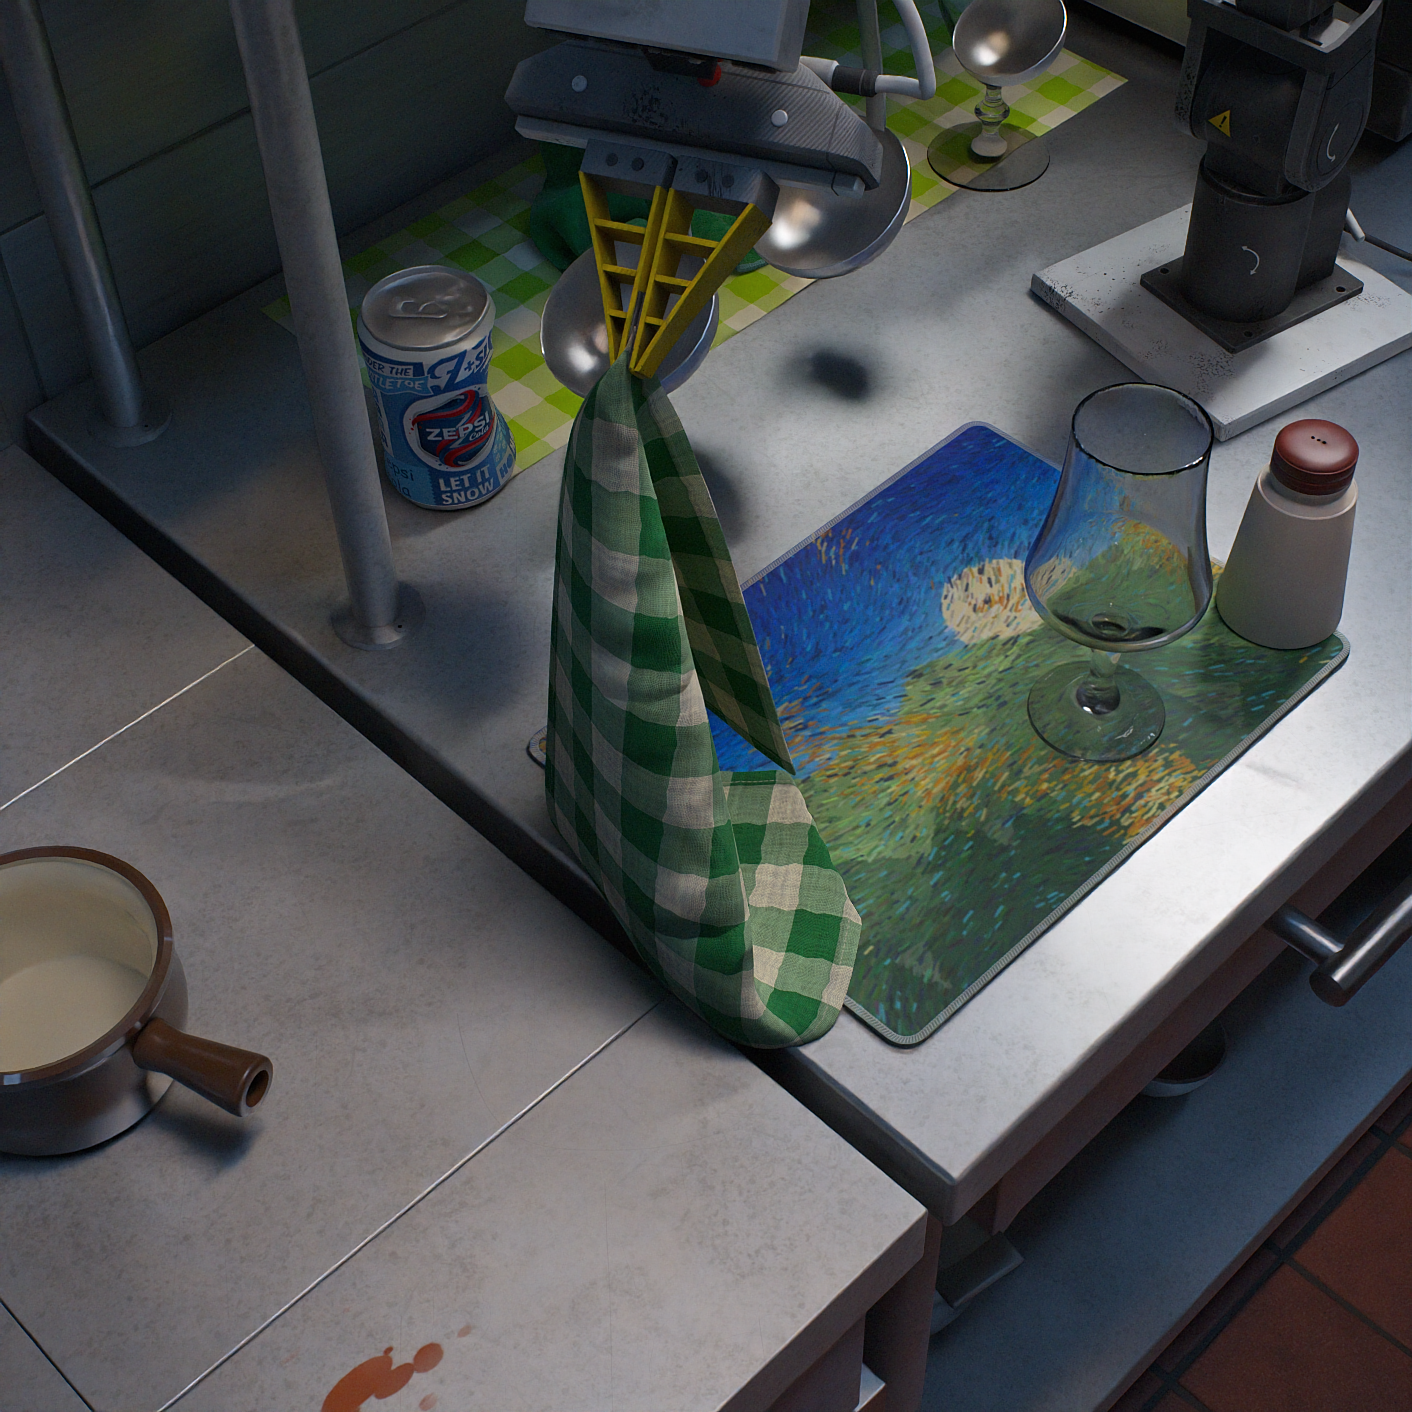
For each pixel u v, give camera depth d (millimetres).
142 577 1136
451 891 995
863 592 1112
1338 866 1175
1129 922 975
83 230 1114
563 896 1028
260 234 1300
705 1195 889
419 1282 866
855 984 952
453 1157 904
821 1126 909
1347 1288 1843
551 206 1284
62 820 1029
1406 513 1146
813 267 1114
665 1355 844
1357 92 1127
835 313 1269
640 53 756
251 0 843
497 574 1132
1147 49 1447
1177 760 1032
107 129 1183
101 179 1197
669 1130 910
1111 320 1239
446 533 1153
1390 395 1209
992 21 1157
